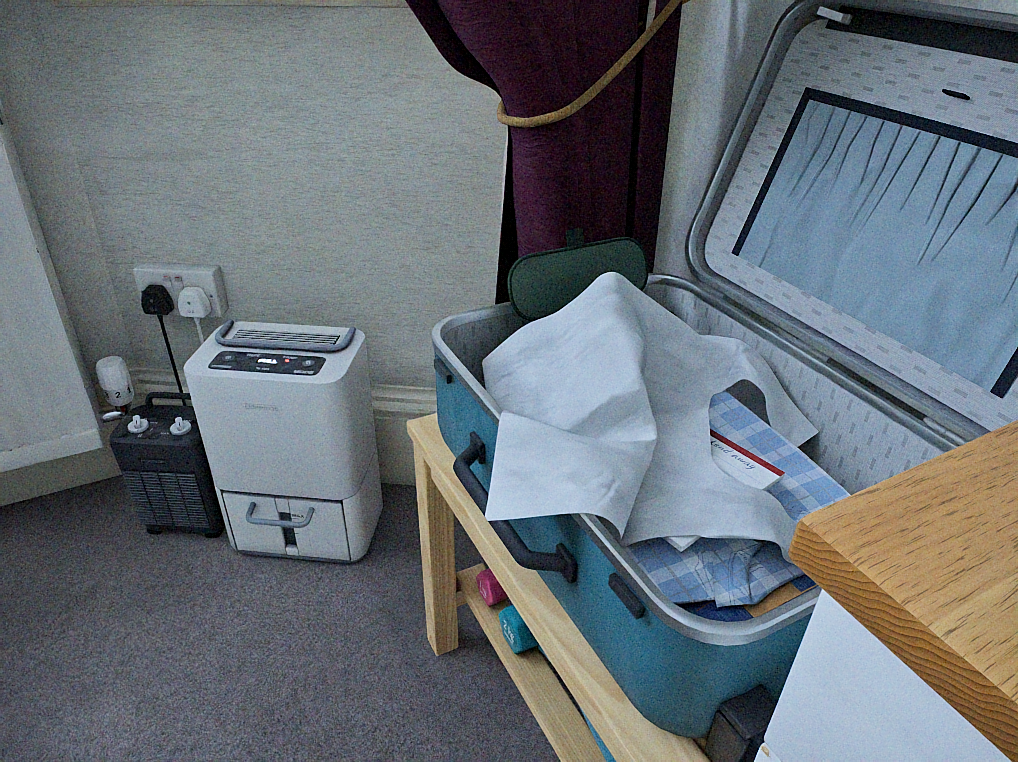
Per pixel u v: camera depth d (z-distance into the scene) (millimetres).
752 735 478
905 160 703
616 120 888
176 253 1222
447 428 794
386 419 1343
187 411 1244
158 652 1084
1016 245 614
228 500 1182
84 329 1282
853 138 750
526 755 963
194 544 1277
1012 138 622
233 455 1126
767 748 361
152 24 1023
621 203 956
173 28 1023
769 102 846
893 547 271
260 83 1056
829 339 785
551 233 929
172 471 1197
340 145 1096
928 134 685
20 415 1168
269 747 962
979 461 316
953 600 249
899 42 715
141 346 1335
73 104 1097
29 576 1201
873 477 708
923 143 688
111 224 1204
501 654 945
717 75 1016
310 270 1216
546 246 943
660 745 544
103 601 1162
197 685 1039
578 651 616
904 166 704
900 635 251
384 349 1286
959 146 659
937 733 259
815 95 792
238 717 998
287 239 1189
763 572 604
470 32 785
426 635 1126
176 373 1305
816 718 319
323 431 1082
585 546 553
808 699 321
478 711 1017
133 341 1330
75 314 1263
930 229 679
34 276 1082
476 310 819
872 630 262
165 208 1179
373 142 1088
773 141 839
